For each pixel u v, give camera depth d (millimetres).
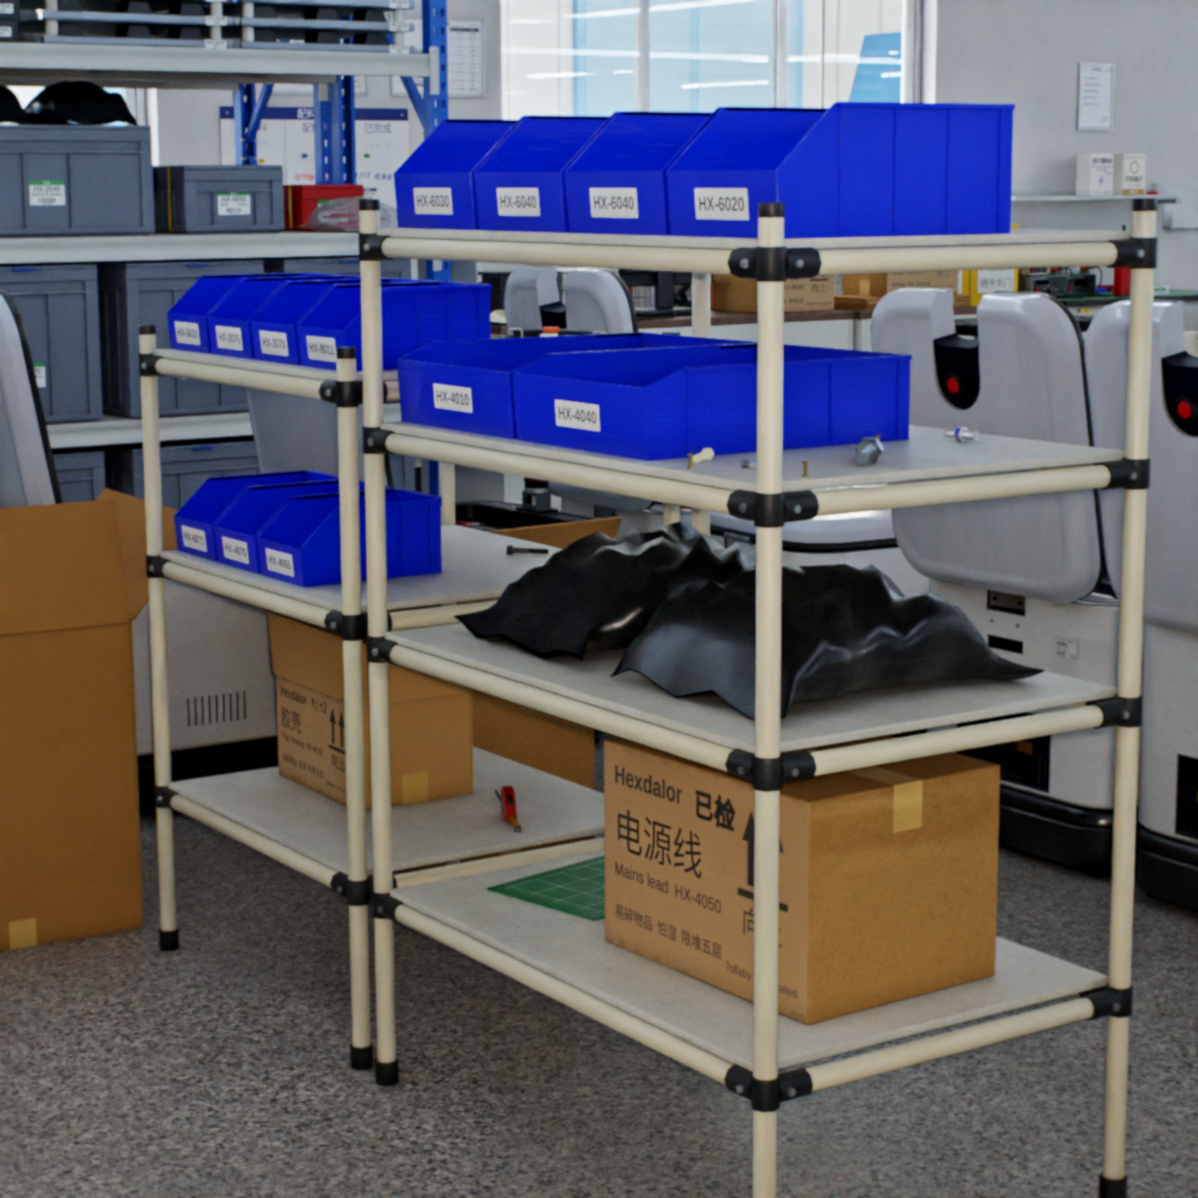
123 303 6500
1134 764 3098
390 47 6821
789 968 3008
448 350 3496
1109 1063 3168
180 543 4144
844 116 2745
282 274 4193
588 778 4920
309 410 5424
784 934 3009
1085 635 4595
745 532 5403
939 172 2833
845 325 7721
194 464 6658
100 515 4280
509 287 6028
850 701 3033
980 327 4526
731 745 2837
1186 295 11803
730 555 3382
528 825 3926
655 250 2852
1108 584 4970
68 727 4276
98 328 6446
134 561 4458
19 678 4218
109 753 4321
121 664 4309
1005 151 2884
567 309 5814
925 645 3024
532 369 3215
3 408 4902
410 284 3795
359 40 6858
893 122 2785
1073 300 11393
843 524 5251
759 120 2936
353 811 3626
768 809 2778
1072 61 12058
